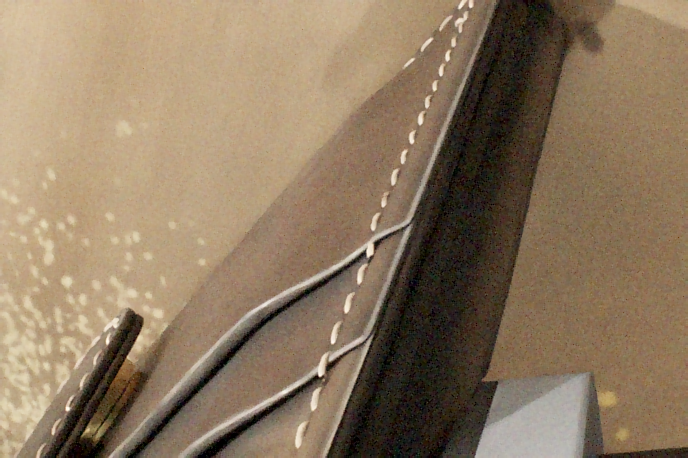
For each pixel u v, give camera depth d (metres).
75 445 0.100
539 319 0.134
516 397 0.065
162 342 0.119
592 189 0.124
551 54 0.104
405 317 0.068
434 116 0.087
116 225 0.141
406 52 0.121
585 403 0.062
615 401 0.137
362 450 0.060
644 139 0.119
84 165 0.138
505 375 0.139
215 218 0.137
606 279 0.129
